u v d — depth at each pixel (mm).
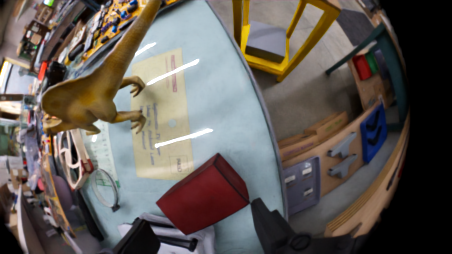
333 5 131
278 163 126
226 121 160
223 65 169
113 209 169
